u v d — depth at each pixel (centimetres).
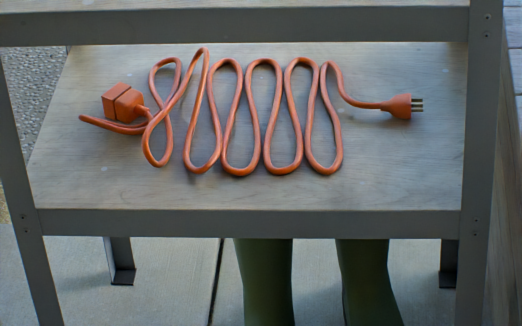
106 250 212.0
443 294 209.4
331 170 157.9
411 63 177.3
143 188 158.7
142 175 160.8
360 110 169.0
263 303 195.1
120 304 212.8
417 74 175.0
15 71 274.9
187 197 156.7
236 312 209.5
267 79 176.4
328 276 215.0
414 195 154.0
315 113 169.1
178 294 213.9
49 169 163.2
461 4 132.9
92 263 221.6
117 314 210.8
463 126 164.6
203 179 159.3
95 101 175.0
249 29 136.9
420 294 209.8
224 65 180.0
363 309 195.5
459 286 158.9
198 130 167.8
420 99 166.3
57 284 217.7
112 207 156.0
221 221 155.4
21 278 219.5
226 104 172.2
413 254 217.9
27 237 159.9
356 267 195.2
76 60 183.9
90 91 177.1
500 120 185.8
